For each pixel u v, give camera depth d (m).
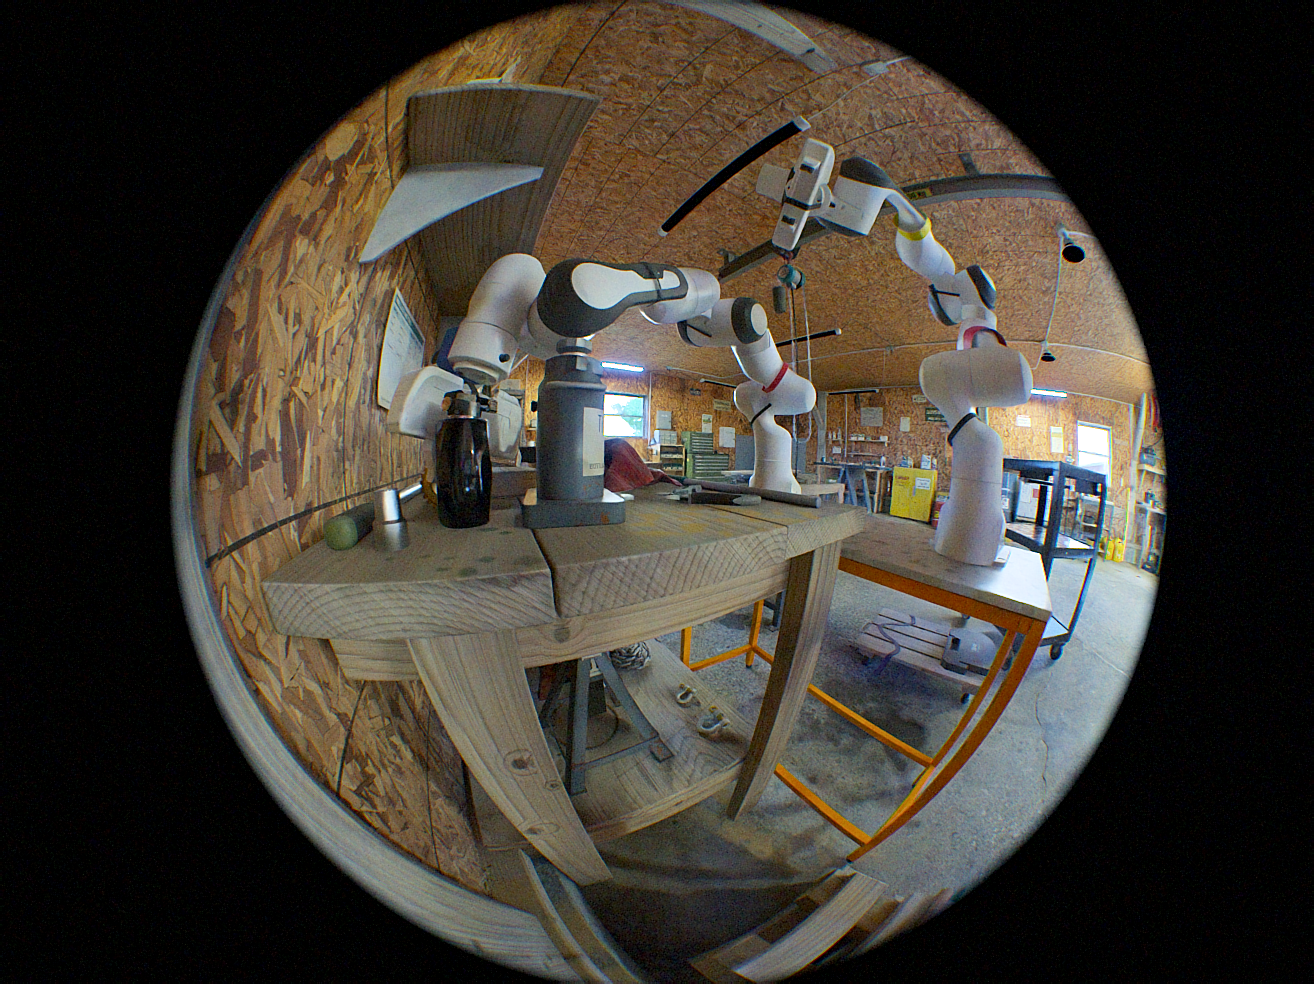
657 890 0.266
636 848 0.401
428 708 0.343
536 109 0.117
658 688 0.712
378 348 0.279
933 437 4.229
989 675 0.346
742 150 0.821
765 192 0.333
